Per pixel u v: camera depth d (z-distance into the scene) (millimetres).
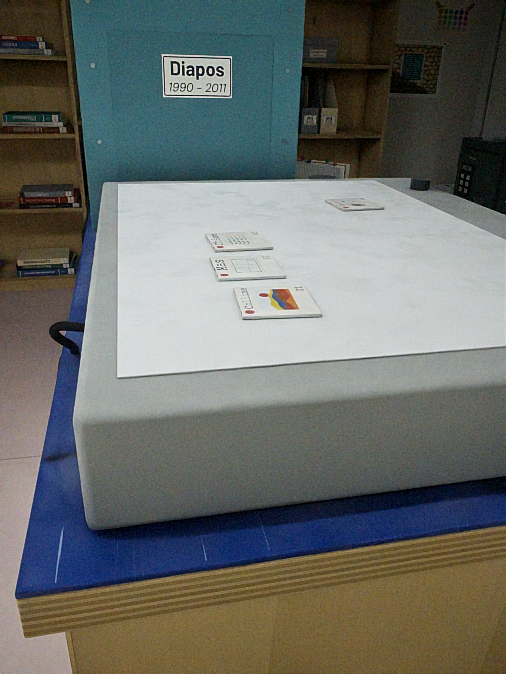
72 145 3006
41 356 2352
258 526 288
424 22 3132
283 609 294
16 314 2736
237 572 271
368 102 3187
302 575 282
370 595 304
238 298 364
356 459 290
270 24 720
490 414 296
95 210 772
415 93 3285
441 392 283
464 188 2821
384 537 284
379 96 3046
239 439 269
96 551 271
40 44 2569
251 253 462
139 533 282
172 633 284
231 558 269
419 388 280
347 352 304
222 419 262
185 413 257
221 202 633
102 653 280
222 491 280
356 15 3027
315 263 442
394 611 314
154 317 340
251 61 733
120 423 252
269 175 802
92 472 260
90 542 276
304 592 292
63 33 2782
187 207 607
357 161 3369
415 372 289
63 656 1166
